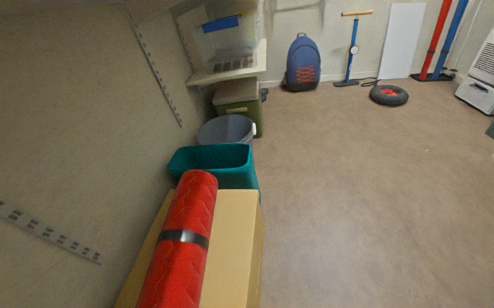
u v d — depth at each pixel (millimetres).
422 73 1348
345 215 669
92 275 361
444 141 842
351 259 555
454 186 656
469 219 553
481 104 939
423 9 1107
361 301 469
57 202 310
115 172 453
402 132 947
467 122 913
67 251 317
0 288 212
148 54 579
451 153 779
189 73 903
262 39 1389
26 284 243
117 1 421
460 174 688
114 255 425
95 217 387
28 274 248
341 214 675
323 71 1566
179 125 782
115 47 457
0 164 228
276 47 1461
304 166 890
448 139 847
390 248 553
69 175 337
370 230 610
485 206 568
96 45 399
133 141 522
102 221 404
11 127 243
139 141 547
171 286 277
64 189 326
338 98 1337
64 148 330
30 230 254
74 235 336
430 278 465
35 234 260
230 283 357
